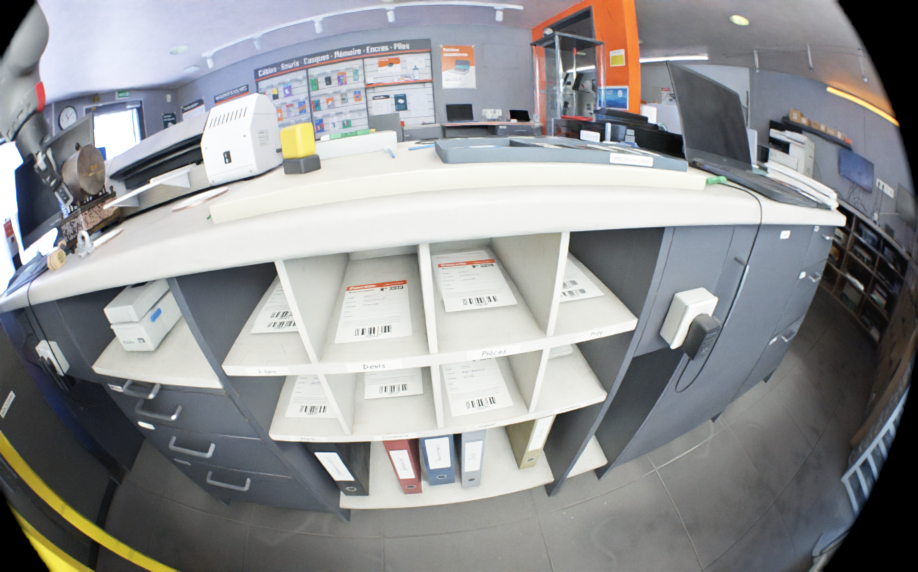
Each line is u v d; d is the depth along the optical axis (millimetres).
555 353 555
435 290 490
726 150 472
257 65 2732
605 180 257
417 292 488
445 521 690
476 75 3160
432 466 646
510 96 3316
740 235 329
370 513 714
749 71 1676
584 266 527
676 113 1384
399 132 646
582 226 251
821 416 439
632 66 1598
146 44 1099
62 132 356
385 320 425
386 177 239
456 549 607
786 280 425
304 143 285
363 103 3179
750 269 372
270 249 231
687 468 654
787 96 1244
